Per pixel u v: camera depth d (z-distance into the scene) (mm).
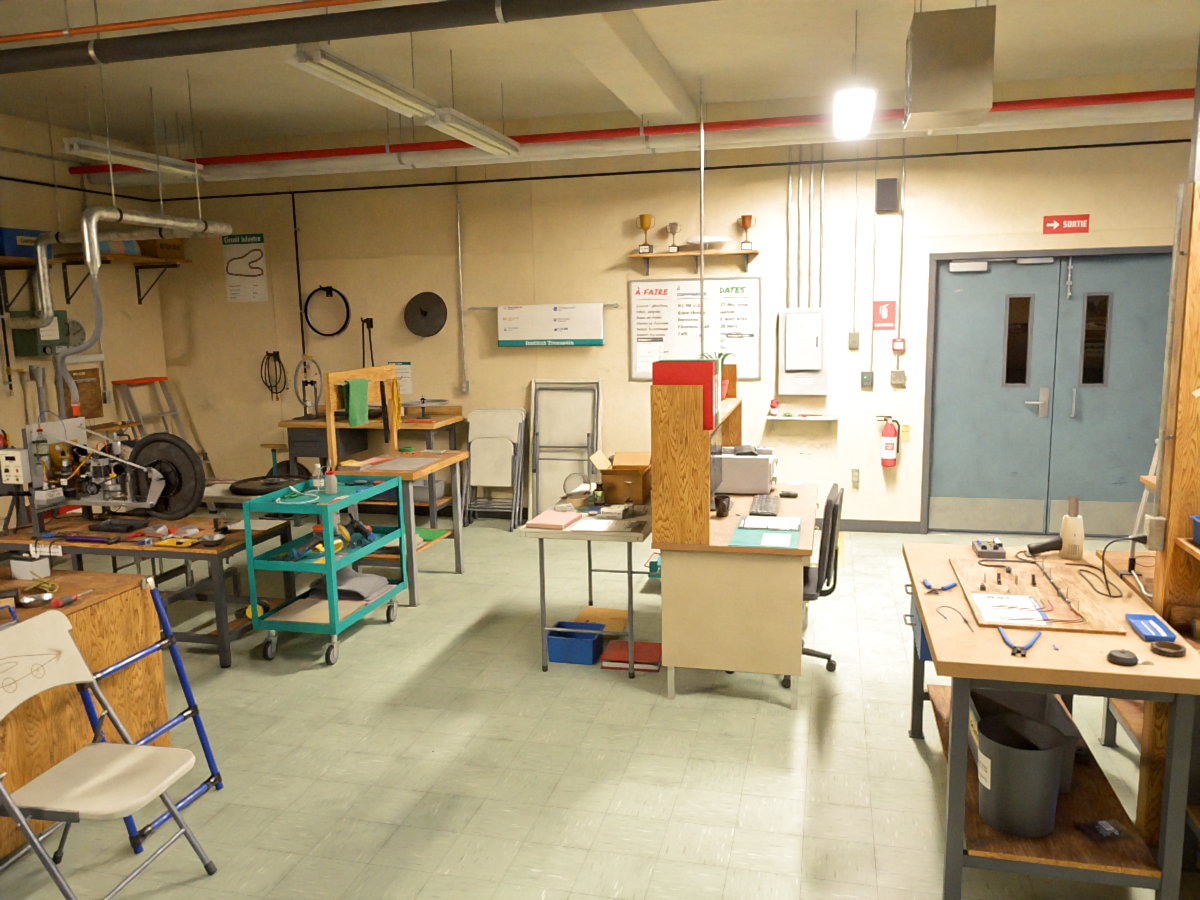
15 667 2664
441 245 7662
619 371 7458
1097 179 6410
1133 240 6414
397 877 2901
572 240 7385
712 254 7021
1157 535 2842
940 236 6719
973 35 3753
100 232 6319
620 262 7317
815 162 6789
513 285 7563
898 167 6710
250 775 3566
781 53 5611
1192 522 2792
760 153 6930
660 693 4246
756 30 5133
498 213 7500
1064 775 2887
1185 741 2425
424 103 4785
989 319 6805
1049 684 2494
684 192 7111
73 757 2790
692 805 3285
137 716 3390
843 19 4968
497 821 3208
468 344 7740
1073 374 6724
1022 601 2939
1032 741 2809
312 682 4458
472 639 4999
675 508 4014
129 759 2770
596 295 7407
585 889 2821
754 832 3108
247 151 7961
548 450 7582
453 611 5474
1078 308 6648
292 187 7910
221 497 5347
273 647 4759
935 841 3034
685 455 3966
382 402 5970
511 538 7207
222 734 3922
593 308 7337
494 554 6742
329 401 5448
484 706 4146
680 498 4001
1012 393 6845
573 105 6915
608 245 7320
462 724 3969
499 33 5089
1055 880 2817
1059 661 2476
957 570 3295
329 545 4531
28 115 6867
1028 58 5847
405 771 3572
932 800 3284
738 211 7035
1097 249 6466
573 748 3731
